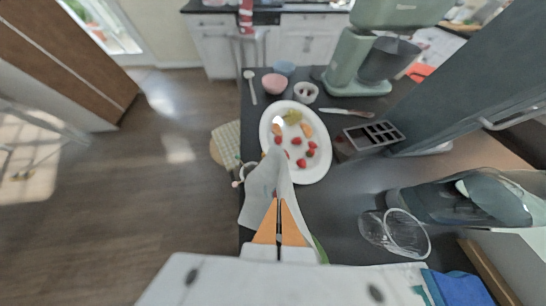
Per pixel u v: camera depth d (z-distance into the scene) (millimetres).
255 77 678
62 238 979
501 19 208
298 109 515
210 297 54
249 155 415
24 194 1145
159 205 1121
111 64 1558
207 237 1004
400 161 416
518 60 197
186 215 1084
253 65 2039
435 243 297
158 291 56
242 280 60
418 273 265
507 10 202
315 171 367
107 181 1226
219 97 1975
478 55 232
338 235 301
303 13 1558
